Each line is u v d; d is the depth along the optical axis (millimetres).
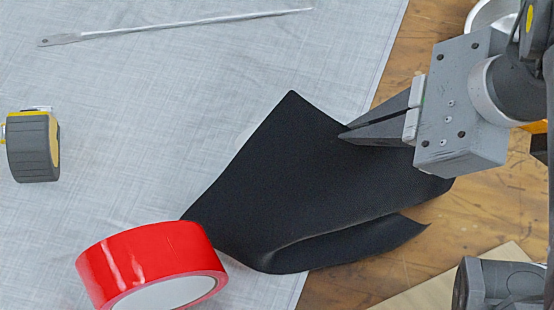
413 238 1051
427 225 1036
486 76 830
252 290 1024
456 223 1059
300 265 1029
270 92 1126
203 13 1172
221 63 1142
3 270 1031
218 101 1120
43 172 1033
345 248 1032
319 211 1000
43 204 1064
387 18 1170
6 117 1031
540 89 795
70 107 1116
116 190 1072
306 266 1027
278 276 1031
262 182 1010
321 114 972
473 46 873
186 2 1179
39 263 1035
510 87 811
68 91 1125
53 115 1112
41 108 1107
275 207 1006
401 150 1002
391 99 933
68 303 1016
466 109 850
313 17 1170
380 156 993
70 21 1167
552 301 611
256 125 1018
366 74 1137
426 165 862
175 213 1061
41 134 1020
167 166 1085
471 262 865
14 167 1026
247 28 1163
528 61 768
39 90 1126
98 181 1077
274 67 1140
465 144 833
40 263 1035
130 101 1120
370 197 1008
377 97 1125
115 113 1113
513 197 1072
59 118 1110
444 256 1043
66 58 1144
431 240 1050
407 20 1171
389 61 1146
